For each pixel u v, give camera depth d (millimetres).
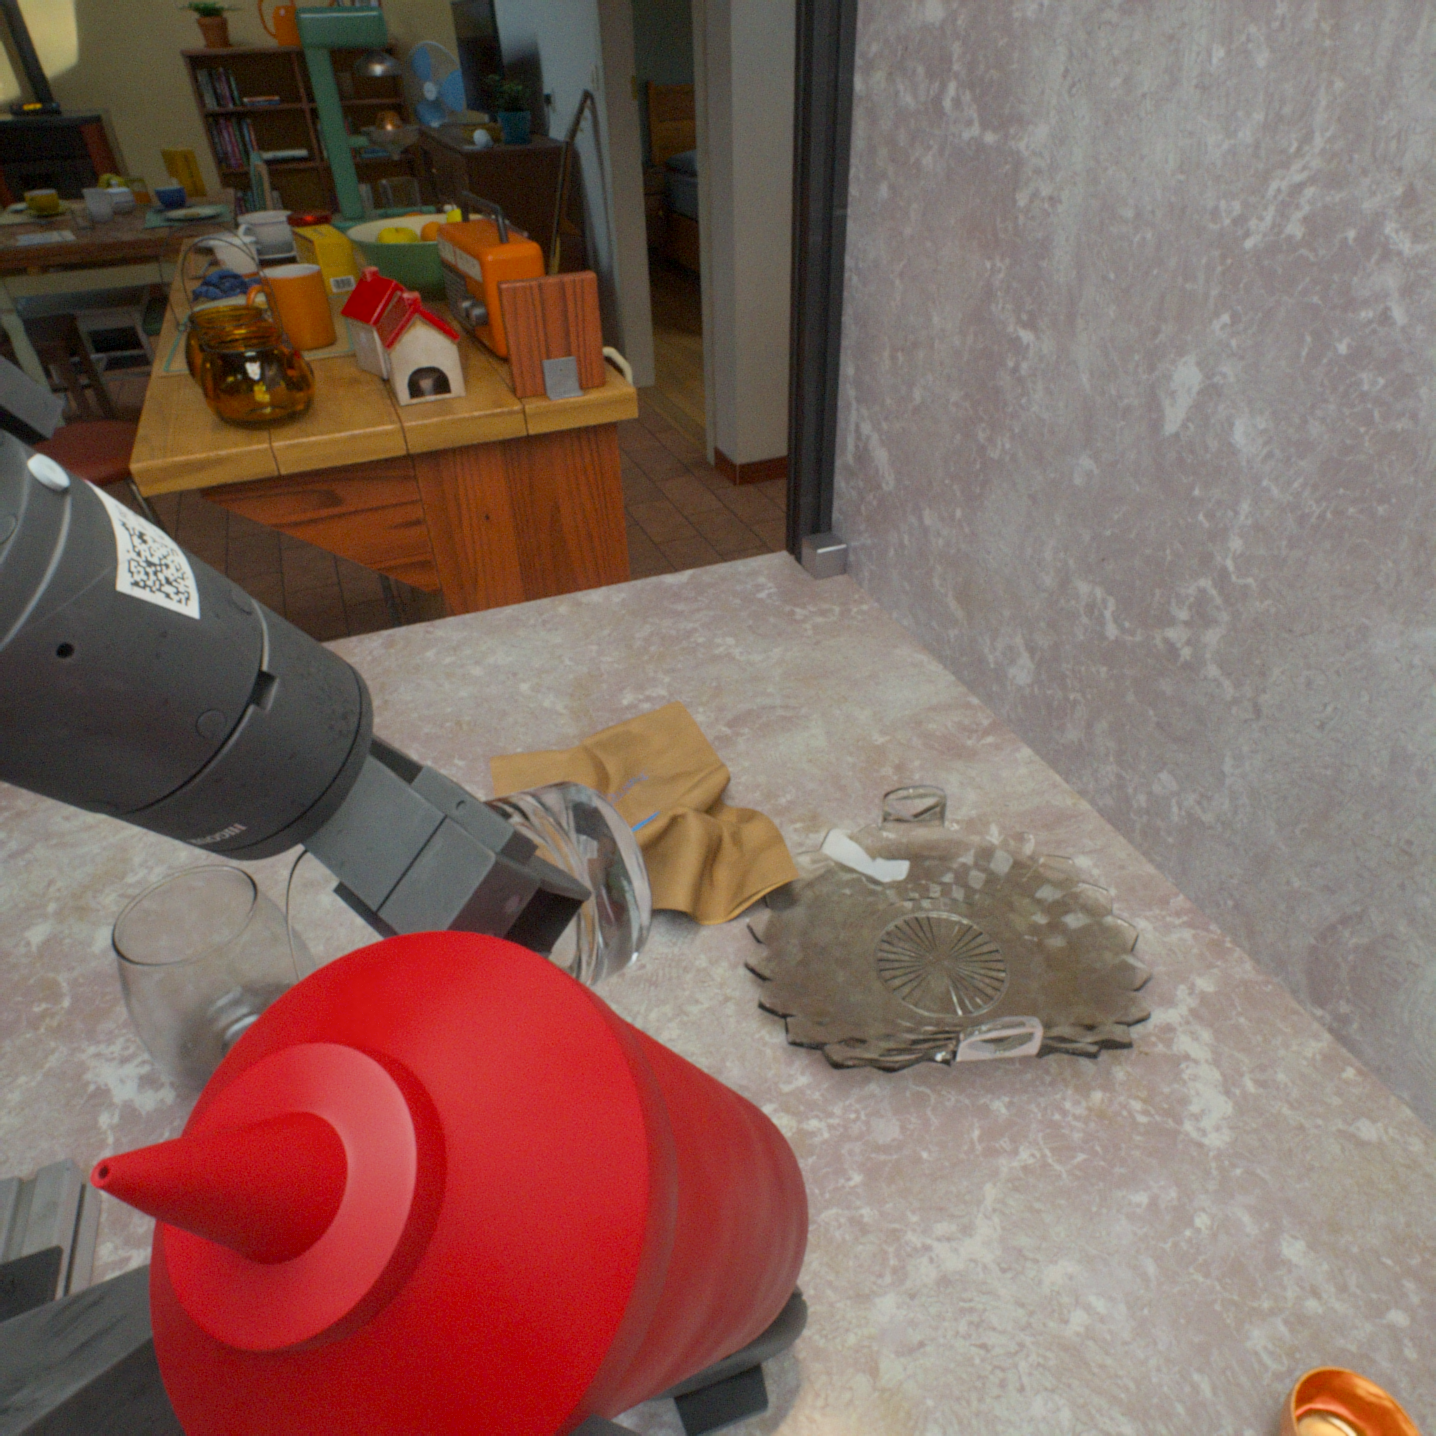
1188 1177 508
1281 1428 404
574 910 299
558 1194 129
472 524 1181
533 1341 123
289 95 4992
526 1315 123
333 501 1106
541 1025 143
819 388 976
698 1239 163
